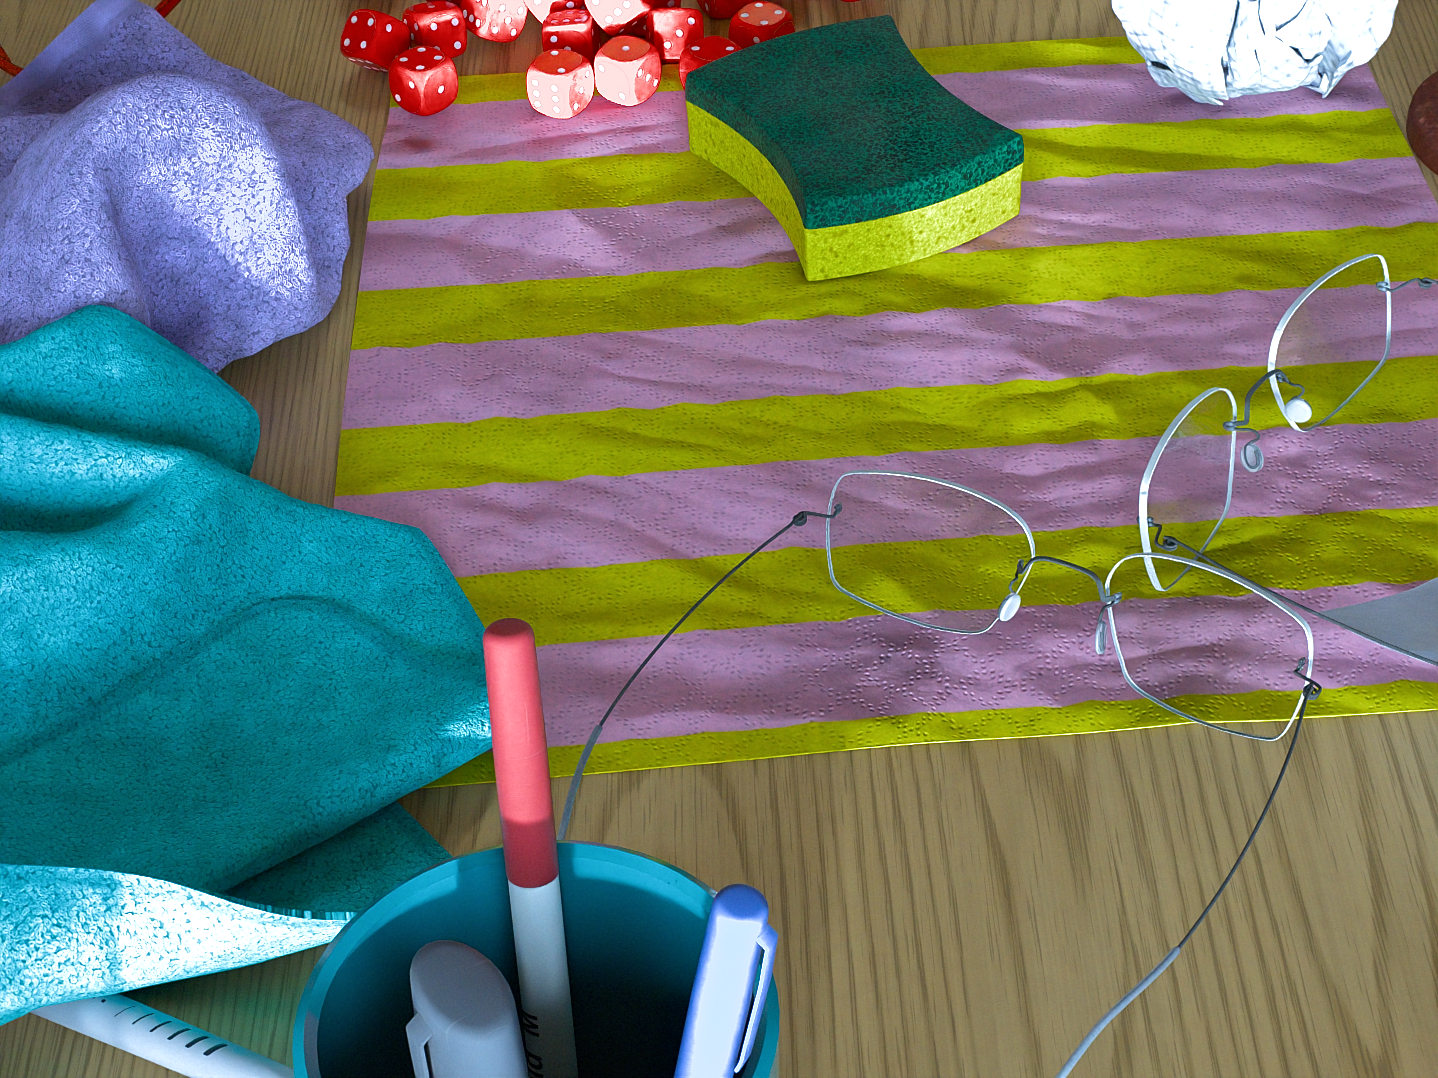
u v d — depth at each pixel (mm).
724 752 627
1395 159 802
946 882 595
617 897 474
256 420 704
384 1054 478
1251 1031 561
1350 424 709
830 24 819
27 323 700
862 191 750
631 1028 497
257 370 745
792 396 726
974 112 779
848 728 631
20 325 701
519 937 471
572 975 491
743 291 763
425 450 714
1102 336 742
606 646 655
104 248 700
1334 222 779
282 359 748
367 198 807
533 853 460
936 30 869
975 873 597
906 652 650
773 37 842
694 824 611
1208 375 727
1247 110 825
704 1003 409
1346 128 816
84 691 638
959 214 768
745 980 404
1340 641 647
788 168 764
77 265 698
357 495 701
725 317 754
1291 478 693
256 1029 571
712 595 668
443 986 427
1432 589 654
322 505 685
